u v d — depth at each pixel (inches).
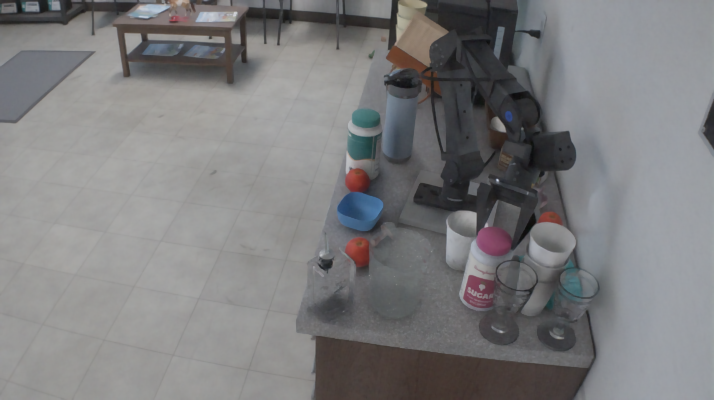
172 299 90.61
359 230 51.45
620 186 41.73
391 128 58.68
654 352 31.78
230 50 148.44
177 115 139.00
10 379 74.31
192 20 147.36
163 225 105.25
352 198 53.88
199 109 141.89
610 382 37.87
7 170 116.74
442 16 67.20
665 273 32.09
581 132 53.67
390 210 54.60
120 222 105.12
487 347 42.03
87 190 112.53
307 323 43.12
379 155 57.30
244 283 94.69
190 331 85.61
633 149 39.77
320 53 174.01
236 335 85.71
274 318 89.00
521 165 41.57
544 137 40.24
